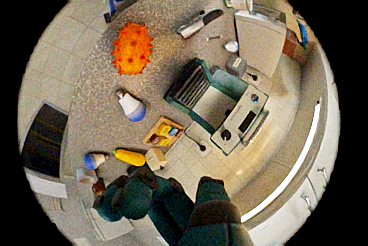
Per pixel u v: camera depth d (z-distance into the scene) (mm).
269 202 112
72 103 119
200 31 208
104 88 168
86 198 322
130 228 606
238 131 180
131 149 379
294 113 252
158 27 145
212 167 484
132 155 349
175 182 55
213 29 220
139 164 377
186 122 552
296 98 241
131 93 230
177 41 202
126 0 232
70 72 381
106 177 369
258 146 373
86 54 417
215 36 250
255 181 311
